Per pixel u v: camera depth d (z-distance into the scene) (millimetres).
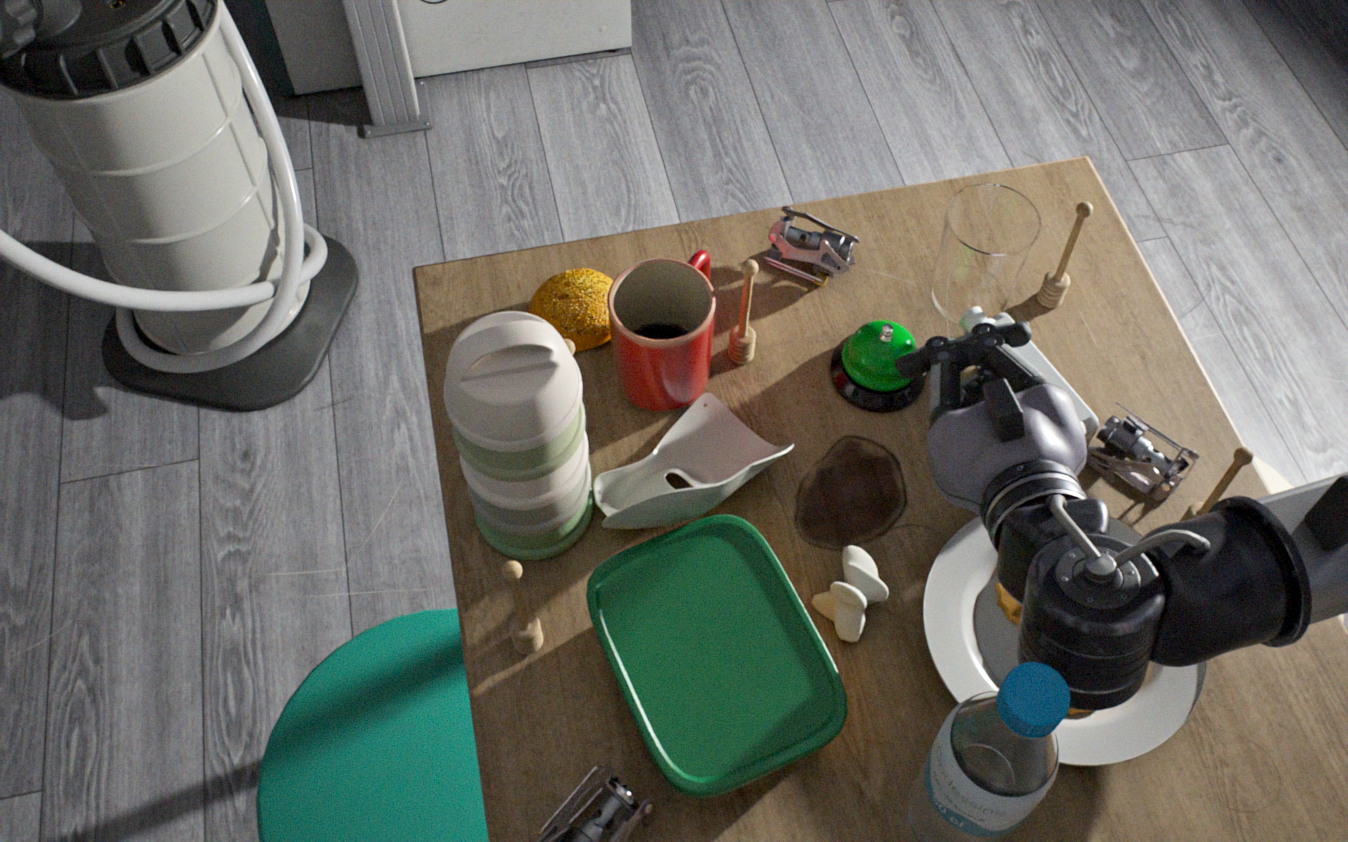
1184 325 1942
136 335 1837
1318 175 2120
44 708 1588
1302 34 2314
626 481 916
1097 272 1041
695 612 805
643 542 830
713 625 800
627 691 774
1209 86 2236
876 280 1034
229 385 1831
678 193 2081
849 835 788
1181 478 931
